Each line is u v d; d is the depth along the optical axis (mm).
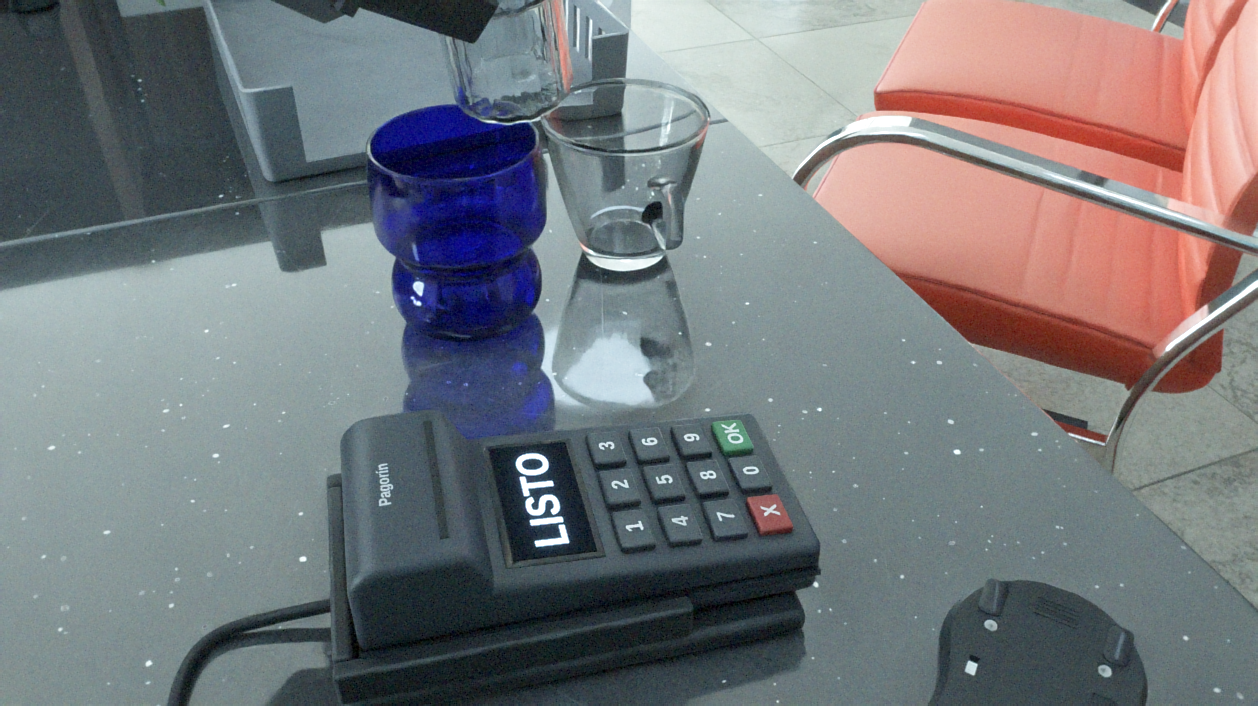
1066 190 1004
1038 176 1007
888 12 3182
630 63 838
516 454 413
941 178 1393
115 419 499
